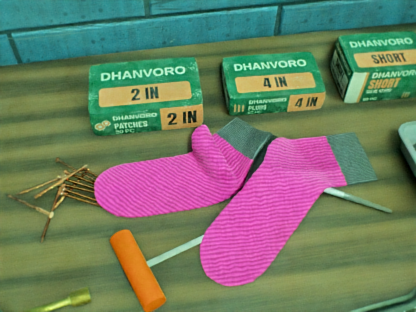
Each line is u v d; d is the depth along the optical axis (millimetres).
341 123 671
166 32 743
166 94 640
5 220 578
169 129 661
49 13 682
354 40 684
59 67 733
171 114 637
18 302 519
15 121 669
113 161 630
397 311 509
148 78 657
